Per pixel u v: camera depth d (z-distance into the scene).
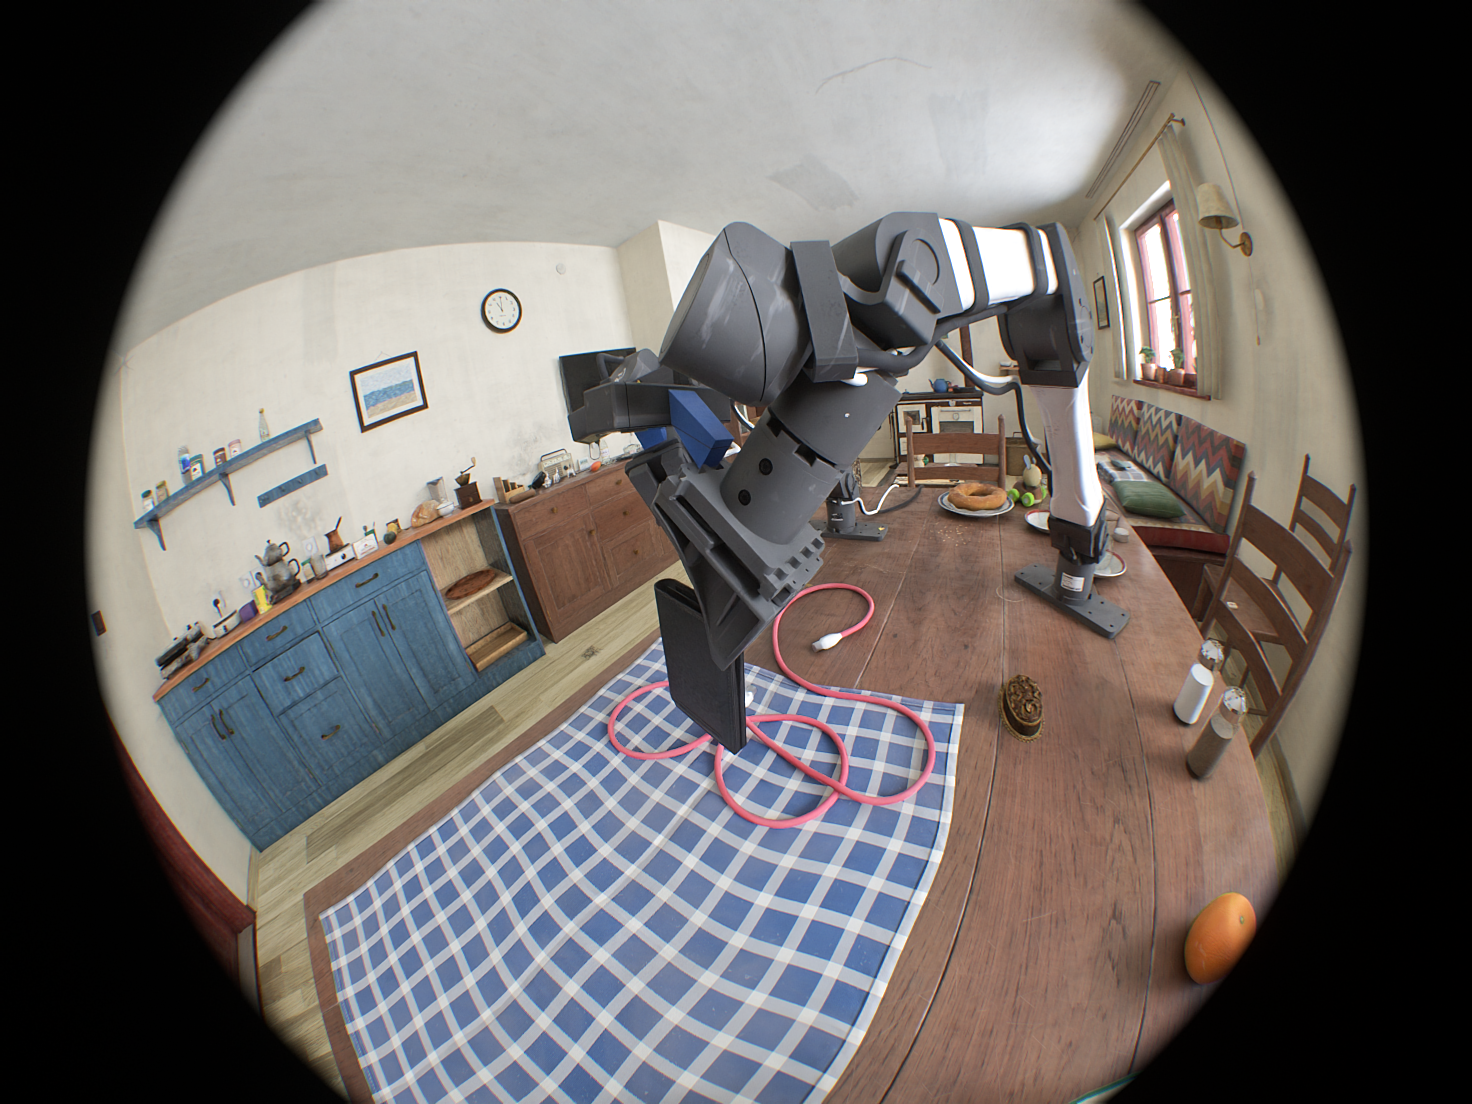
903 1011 0.112
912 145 1.469
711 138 1.426
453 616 1.915
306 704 0.892
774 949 0.176
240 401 0.753
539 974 0.155
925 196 2.148
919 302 0.151
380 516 1.543
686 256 2.592
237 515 0.813
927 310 0.153
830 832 0.255
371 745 1.138
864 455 4.601
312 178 0.474
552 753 0.381
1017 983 0.094
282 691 0.786
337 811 0.866
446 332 1.723
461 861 0.240
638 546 2.560
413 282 1.476
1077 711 0.262
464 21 0.315
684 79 0.944
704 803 0.306
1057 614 0.396
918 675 0.393
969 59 0.652
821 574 0.666
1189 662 0.215
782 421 0.185
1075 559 0.372
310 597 0.960
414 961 0.130
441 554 1.849
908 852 0.218
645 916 0.209
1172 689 0.207
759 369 0.152
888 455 4.406
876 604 0.544
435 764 1.226
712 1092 0.083
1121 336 1.642
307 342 1.034
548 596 2.024
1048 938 0.109
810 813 0.270
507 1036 0.100
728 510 0.214
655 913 0.211
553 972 0.158
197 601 0.576
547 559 2.013
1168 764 0.152
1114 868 0.120
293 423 1.055
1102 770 0.195
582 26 0.538
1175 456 1.081
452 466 1.886
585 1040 0.112
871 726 0.347
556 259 2.234
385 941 0.135
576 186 1.582
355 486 1.408
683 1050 0.111
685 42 0.729
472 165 1.043
